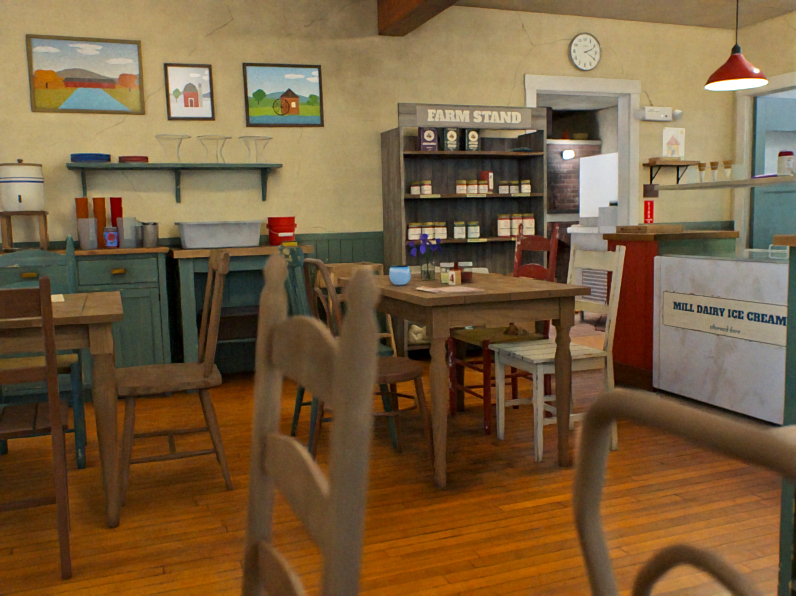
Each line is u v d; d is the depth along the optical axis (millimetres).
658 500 2725
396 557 2318
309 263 2923
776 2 5692
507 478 2991
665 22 6214
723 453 537
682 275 3945
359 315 652
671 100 6344
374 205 5484
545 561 2268
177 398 4491
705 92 6464
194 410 4194
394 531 2511
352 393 651
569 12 5834
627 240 4385
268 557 928
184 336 4579
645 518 2568
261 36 5084
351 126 5367
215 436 2916
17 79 4586
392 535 2480
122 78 4790
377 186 5479
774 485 2845
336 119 5323
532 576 2176
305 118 5235
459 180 5692
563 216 10542
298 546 2413
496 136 5787
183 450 3461
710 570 574
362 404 654
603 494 2796
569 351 3059
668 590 2076
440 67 5569
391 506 2729
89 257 4336
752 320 3528
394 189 5252
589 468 715
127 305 4439
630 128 6198
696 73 6412
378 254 5530
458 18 5584
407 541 2431
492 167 5781
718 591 2064
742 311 3581
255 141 5107
